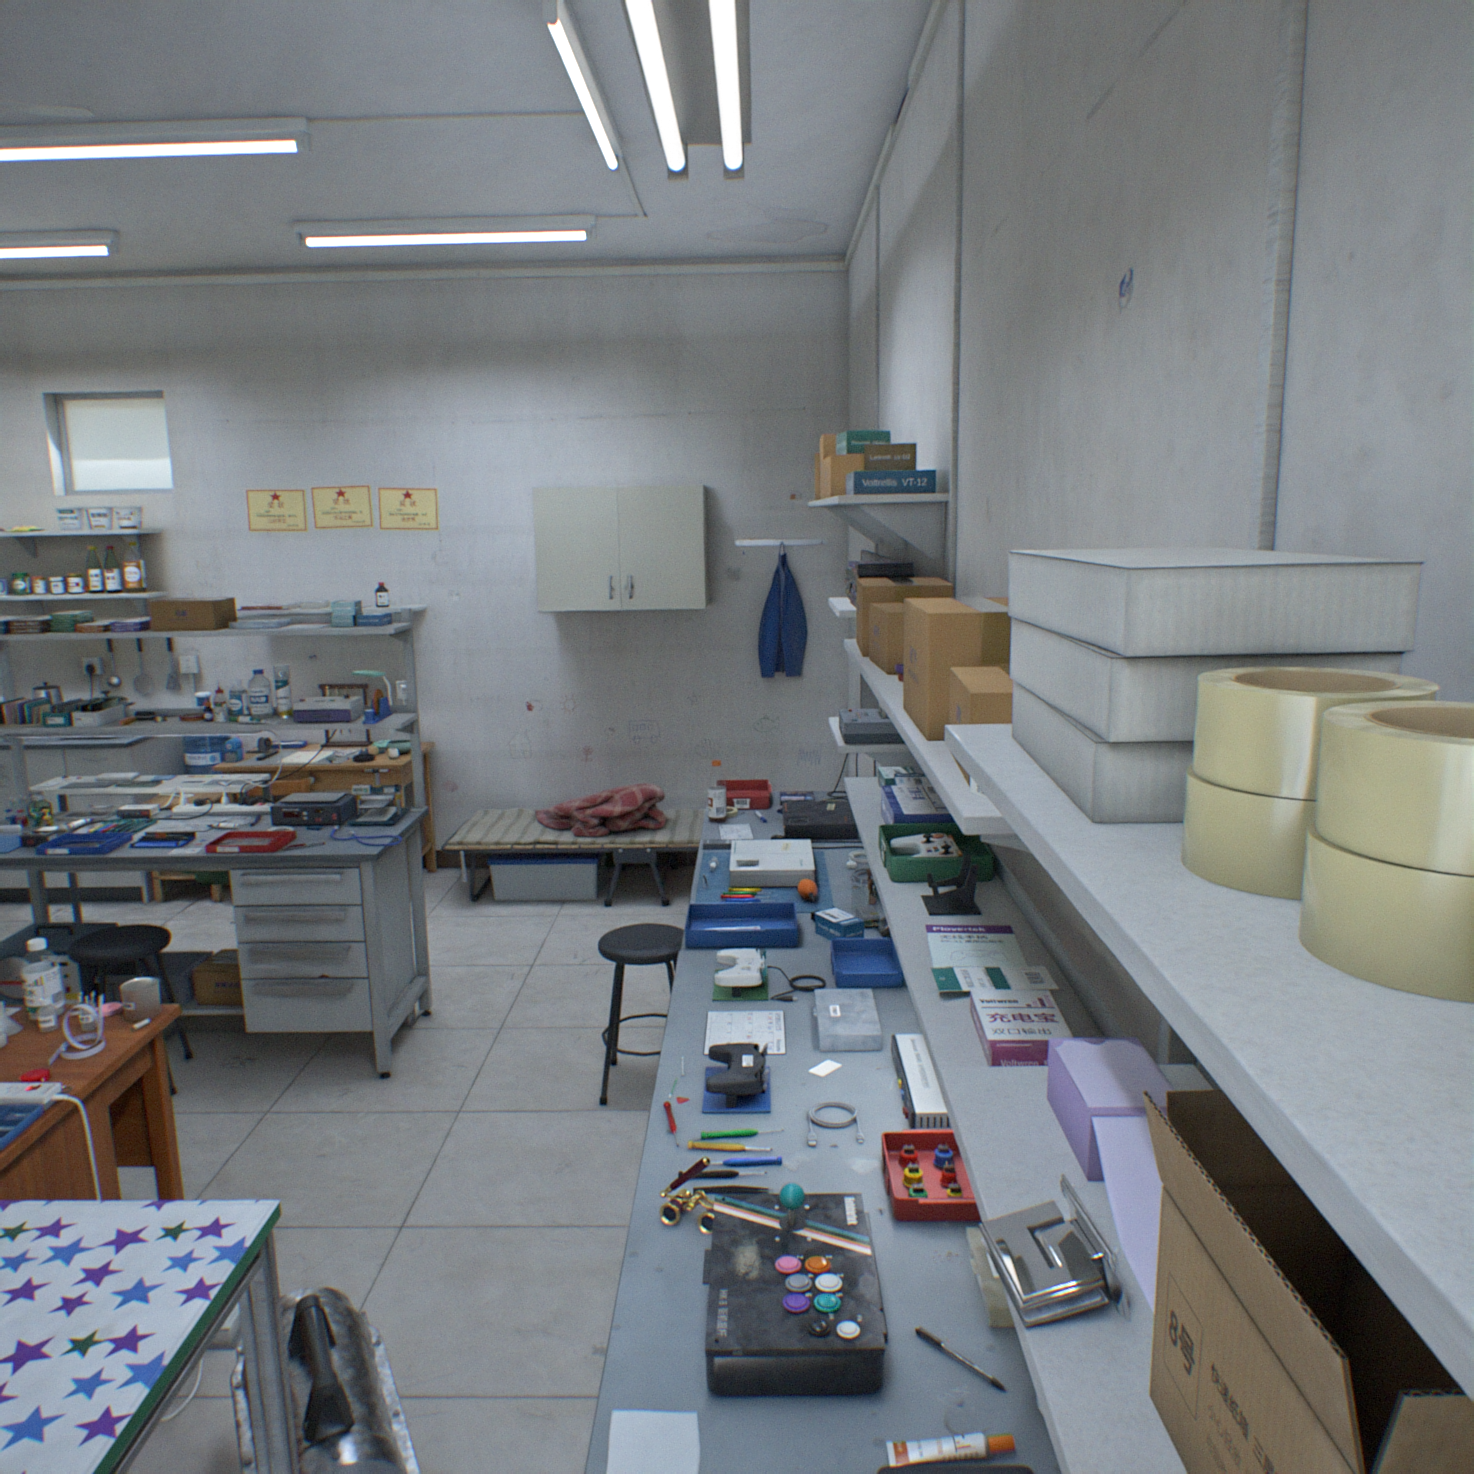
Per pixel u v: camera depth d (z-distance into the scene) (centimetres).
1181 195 121.4
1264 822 55.4
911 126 327.9
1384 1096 36.8
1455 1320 27.1
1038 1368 69.9
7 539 588.6
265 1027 383.0
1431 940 43.7
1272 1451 51.8
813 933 299.5
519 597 590.4
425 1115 361.7
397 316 565.6
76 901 456.3
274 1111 365.5
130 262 542.9
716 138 184.8
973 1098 102.2
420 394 572.3
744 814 419.1
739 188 439.4
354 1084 382.3
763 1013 244.4
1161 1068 107.0
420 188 431.4
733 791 452.0
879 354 422.5
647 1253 165.7
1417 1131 34.7
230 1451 231.3
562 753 605.3
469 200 449.1
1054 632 79.3
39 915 428.4
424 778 600.0
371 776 554.1
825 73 325.1
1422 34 77.0
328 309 565.4
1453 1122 35.2
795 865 337.7
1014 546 203.9
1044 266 179.6
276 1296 169.9
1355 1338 64.8
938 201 282.0
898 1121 200.6
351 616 395.3
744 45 148.1
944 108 270.9
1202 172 115.6
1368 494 85.1
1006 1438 128.5
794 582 581.5
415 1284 281.6
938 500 267.5
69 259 533.9
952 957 160.9
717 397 570.6
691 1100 209.0
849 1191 180.1
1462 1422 43.0
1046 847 66.0
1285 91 94.1
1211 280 113.8
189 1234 161.6
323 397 573.3
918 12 285.9
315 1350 196.8
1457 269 73.7
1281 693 54.5
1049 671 80.9
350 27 288.5
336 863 372.2
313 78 321.5
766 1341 137.8
